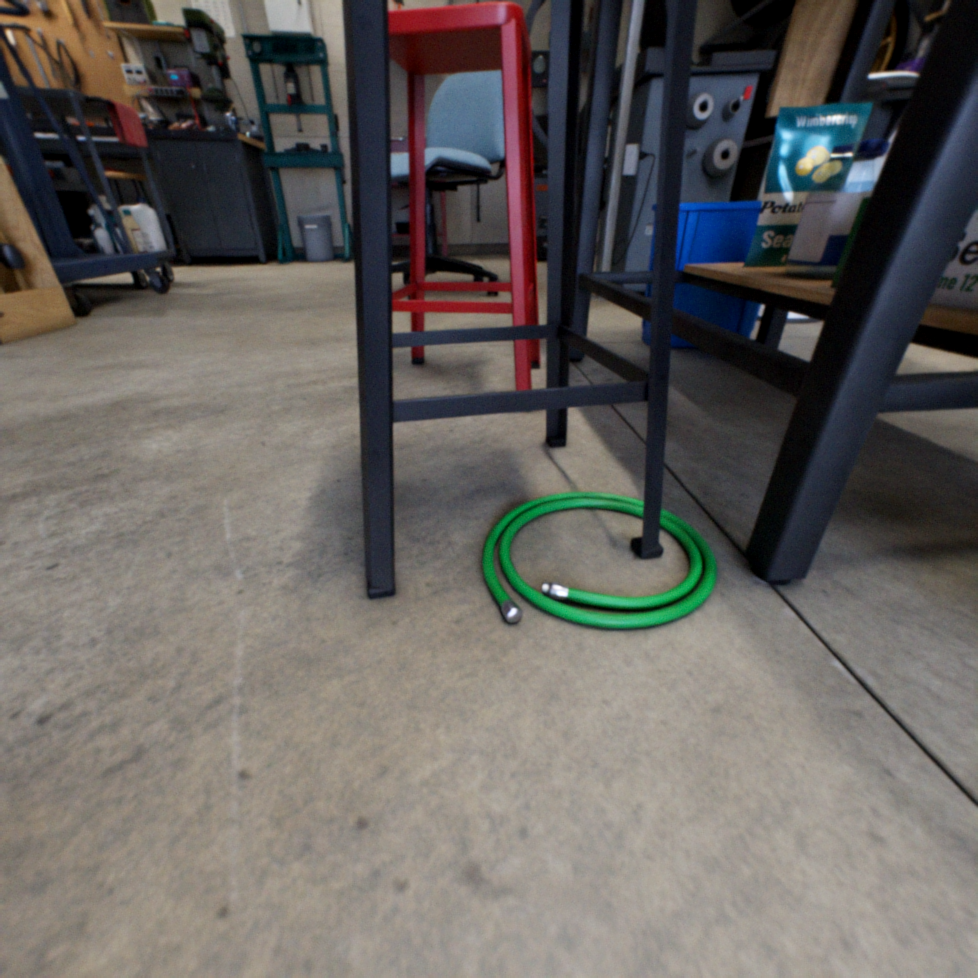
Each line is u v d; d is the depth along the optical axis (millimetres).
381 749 396
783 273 1066
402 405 474
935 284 401
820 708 425
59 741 408
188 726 416
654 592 556
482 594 557
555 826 345
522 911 304
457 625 516
